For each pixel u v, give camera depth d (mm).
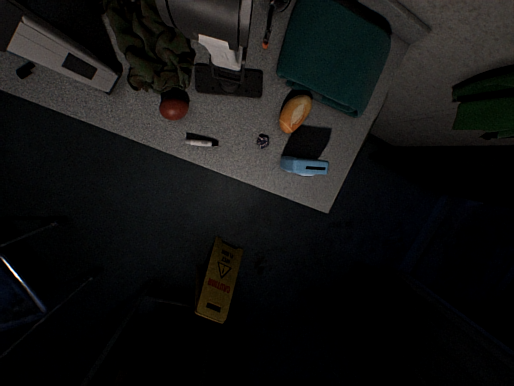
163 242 1521
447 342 1492
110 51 464
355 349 1536
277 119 573
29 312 1031
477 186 1268
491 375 1244
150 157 1348
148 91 498
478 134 917
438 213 1949
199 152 558
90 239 1419
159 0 159
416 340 1590
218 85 514
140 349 1447
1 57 432
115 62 471
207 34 189
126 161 1328
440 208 1937
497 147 957
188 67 459
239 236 1624
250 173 601
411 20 512
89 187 1329
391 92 878
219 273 1311
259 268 1740
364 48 499
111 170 1326
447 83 691
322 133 608
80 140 1250
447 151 1237
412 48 611
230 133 560
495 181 1050
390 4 494
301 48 486
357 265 1899
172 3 161
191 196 1468
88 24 444
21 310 1021
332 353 1363
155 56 453
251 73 520
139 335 1474
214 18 170
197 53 496
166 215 1472
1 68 437
